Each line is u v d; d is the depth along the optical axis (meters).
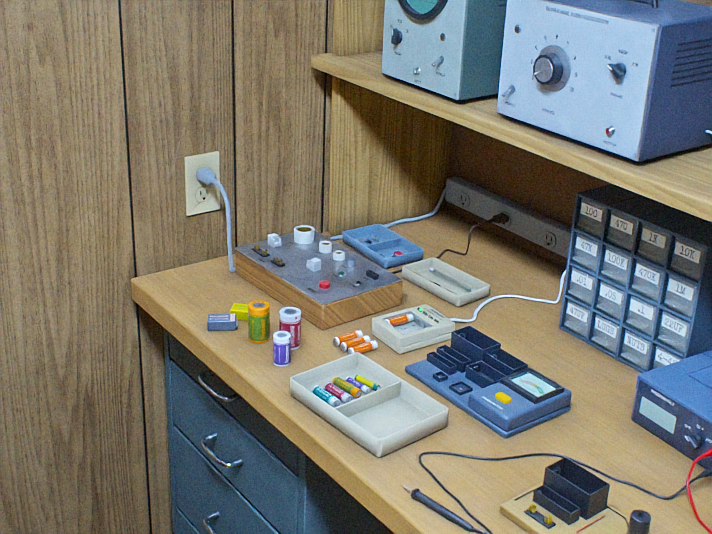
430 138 2.094
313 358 1.599
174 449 1.982
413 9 1.637
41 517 1.952
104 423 1.959
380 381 1.531
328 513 1.619
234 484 1.783
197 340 1.655
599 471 1.346
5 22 1.584
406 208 2.125
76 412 1.913
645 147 1.352
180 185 1.869
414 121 2.052
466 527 1.230
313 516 1.602
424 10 1.619
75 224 1.775
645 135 1.342
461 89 1.598
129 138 1.776
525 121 1.504
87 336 1.869
